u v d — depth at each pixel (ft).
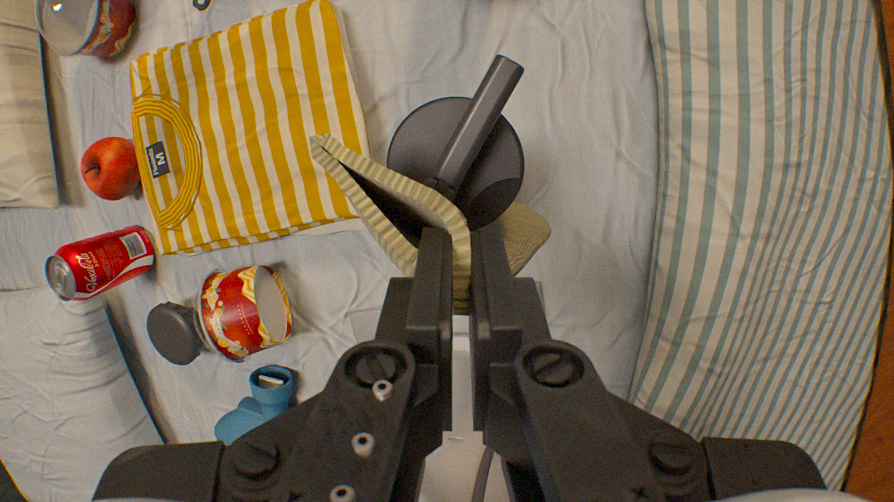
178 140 1.029
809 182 0.910
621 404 0.179
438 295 0.220
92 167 0.997
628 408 0.177
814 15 0.802
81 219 1.249
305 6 0.942
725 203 0.872
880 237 0.974
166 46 0.991
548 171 1.177
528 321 0.241
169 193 1.077
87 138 1.158
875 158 0.899
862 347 1.114
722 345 0.941
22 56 0.906
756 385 1.139
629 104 1.112
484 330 0.204
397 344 0.194
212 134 1.031
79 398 1.123
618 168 1.166
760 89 0.820
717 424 1.139
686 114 0.917
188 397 1.467
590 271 1.258
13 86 0.891
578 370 0.187
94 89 1.107
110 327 1.263
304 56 0.974
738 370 1.081
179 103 1.007
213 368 1.411
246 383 1.422
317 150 0.340
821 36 0.824
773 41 0.810
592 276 1.262
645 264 1.246
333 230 1.182
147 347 1.404
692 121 0.907
